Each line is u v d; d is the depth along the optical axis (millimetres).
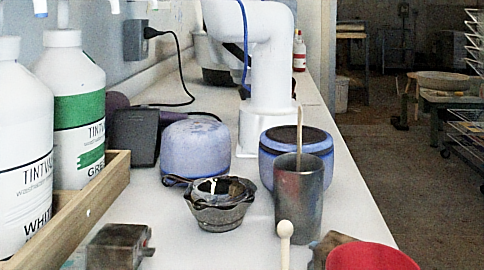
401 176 2808
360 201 575
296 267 428
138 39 1147
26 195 393
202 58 1355
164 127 874
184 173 600
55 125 501
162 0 1528
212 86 1358
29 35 704
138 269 421
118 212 534
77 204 456
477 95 3418
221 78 1337
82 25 897
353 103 4889
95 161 537
